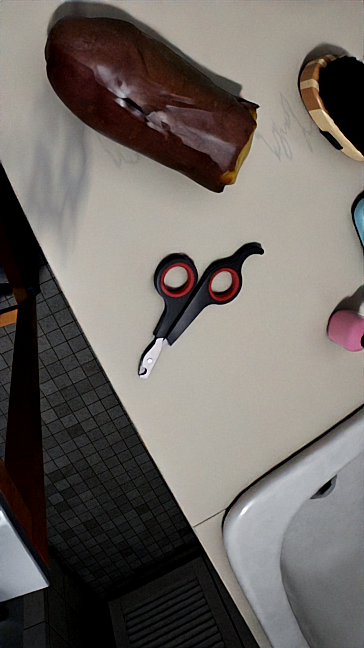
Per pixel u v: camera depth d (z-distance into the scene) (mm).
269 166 274
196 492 297
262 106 268
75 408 1183
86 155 246
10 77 231
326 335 305
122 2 240
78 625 1080
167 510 1317
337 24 276
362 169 294
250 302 283
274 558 312
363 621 422
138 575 1329
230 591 327
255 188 274
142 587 1238
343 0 275
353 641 404
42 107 237
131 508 1280
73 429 1191
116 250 257
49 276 1120
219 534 311
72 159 245
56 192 245
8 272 889
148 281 264
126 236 257
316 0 270
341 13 276
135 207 256
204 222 268
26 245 1097
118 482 1253
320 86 255
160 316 269
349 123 249
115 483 1251
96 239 253
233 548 297
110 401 1206
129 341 266
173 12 247
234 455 300
